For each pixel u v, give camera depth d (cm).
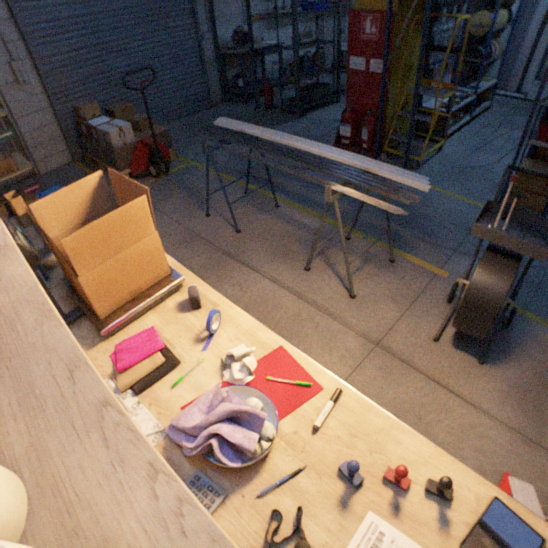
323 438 86.8
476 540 66.0
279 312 238.8
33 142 424.6
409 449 82.3
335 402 93.1
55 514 23.4
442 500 72.6
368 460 81.5
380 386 192.2
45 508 23.8
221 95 605.9
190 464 83.9
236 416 83.4
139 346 109.7
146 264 118.6
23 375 33.0
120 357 107.5
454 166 375.9
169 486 24.8
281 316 236.1
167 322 119.7
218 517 74.2
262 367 103.8
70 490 24.7
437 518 70.0
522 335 206.3
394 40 326.7
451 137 436.8
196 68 539.8
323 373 101.1
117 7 417.7
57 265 148.4
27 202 308.6
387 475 76.7
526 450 156.2
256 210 333.0
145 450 27.0
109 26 422.1
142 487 24.8
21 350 35.4
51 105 419.5
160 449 87.1
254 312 240.4
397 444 83.6
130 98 487.9
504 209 170.7
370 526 70.3
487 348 195.6
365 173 217.3
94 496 24.3
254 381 100.5
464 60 432.4
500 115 495.6
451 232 288.5
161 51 487.2
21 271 45.9
